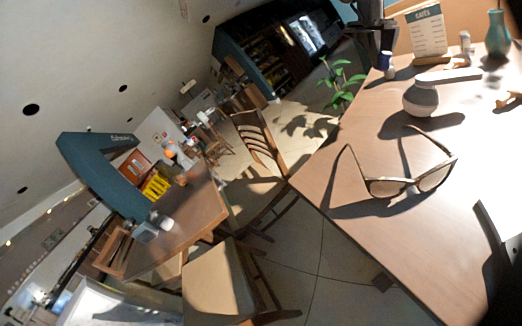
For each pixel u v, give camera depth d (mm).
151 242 439
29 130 501
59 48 431
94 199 2835
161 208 742
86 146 1478
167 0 933
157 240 427
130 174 4355
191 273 424
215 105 9456
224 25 2279
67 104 926
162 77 2805
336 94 677
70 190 1938
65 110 944
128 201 1594
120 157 4152
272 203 576
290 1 2269
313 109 1563
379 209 84
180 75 3578
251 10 2253
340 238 389
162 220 445
